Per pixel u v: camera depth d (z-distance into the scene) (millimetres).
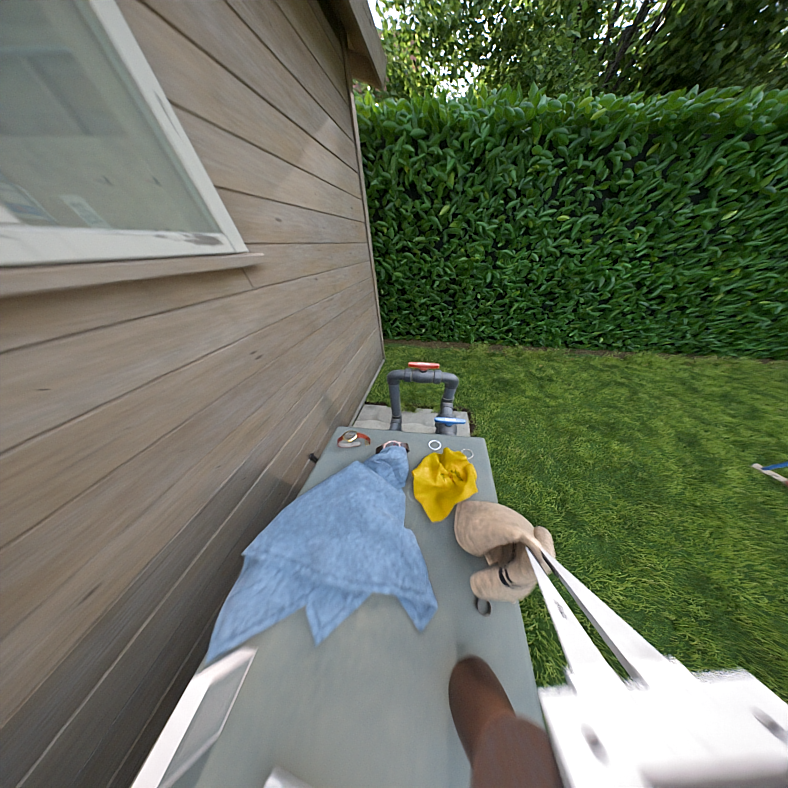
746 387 1815
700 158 1270
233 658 235
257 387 584
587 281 1878
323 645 261
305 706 227
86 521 305
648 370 2042
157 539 394
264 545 340
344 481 403
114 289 306
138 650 383
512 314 2257
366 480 399
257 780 195
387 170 1436
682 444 1305
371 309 1538
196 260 376
